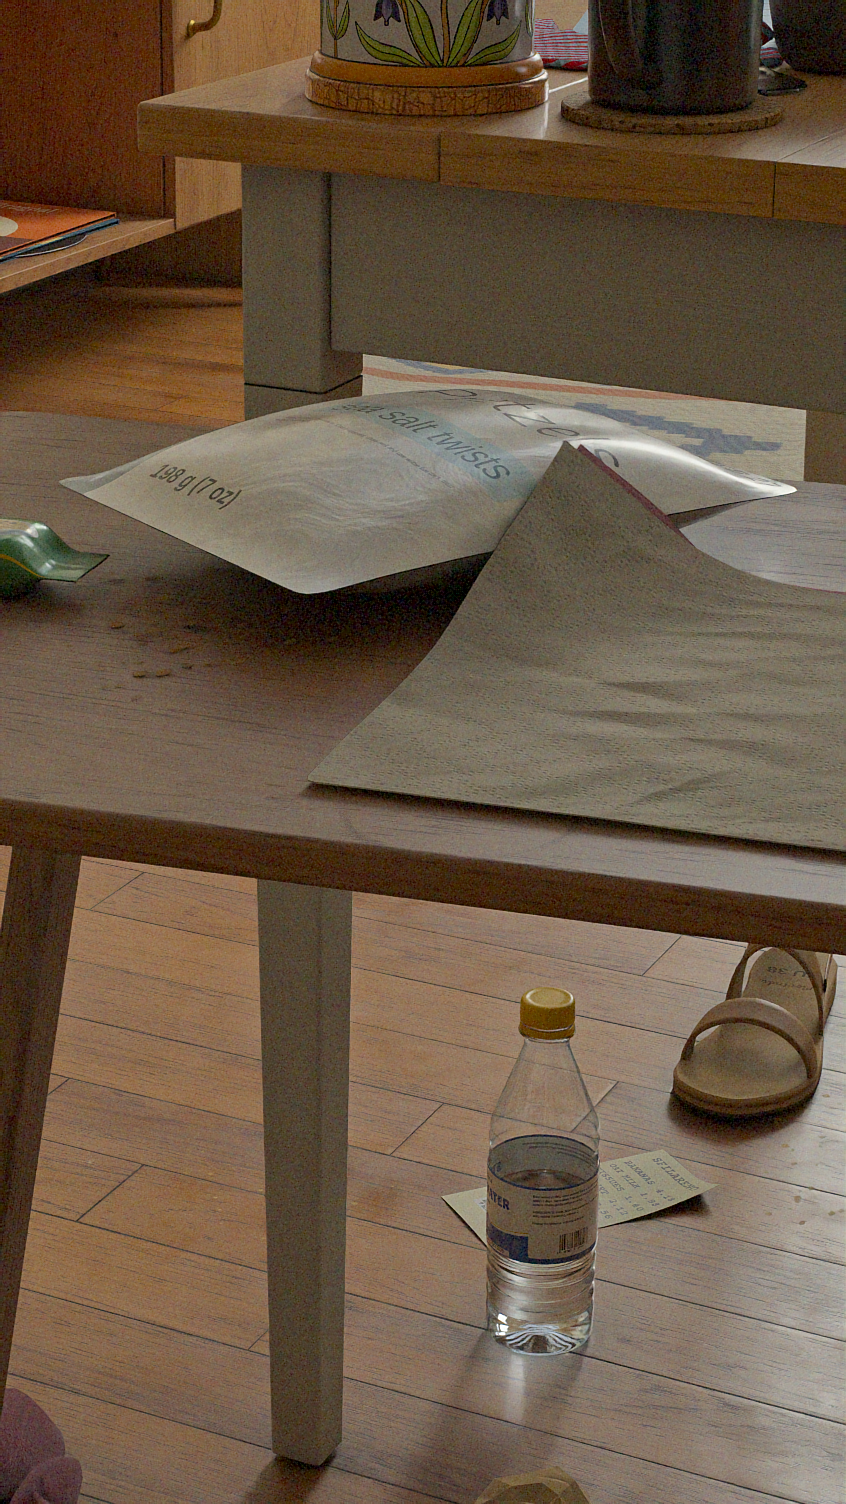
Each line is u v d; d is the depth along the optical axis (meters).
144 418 3.761
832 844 0.798
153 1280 1.874
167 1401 1.750
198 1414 1.739
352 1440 1.716
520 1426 1.731
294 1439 1.686
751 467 3.559
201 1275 1.880
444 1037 2.188
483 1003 2.240
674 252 1.368
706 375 1.381
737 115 1.363
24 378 3.939
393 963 2.302
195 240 4.486
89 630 0.958
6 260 3.704
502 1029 2.200
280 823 0.813
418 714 0.885
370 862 0.799
